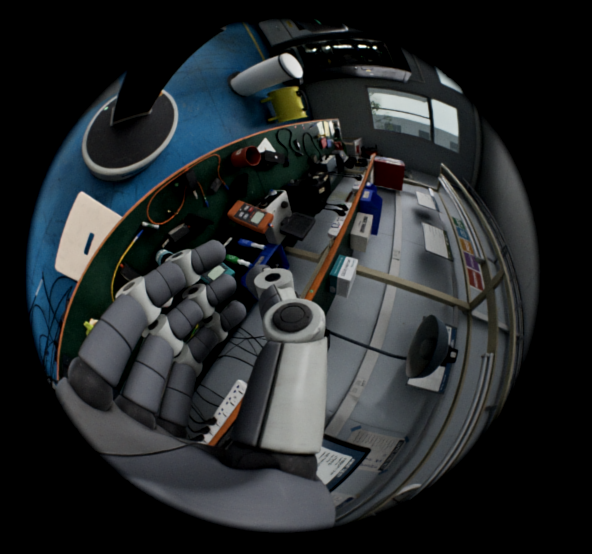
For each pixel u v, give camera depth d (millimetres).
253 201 655
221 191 507
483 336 337
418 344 289
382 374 529
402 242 909
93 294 215
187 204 420
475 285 518
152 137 408
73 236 193
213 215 517
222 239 578
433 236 730
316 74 832
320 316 67
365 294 787
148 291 69
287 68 448
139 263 340
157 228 353
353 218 691
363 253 947
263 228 538
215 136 901
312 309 72
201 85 489
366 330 676
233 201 568
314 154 902
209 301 114
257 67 462
